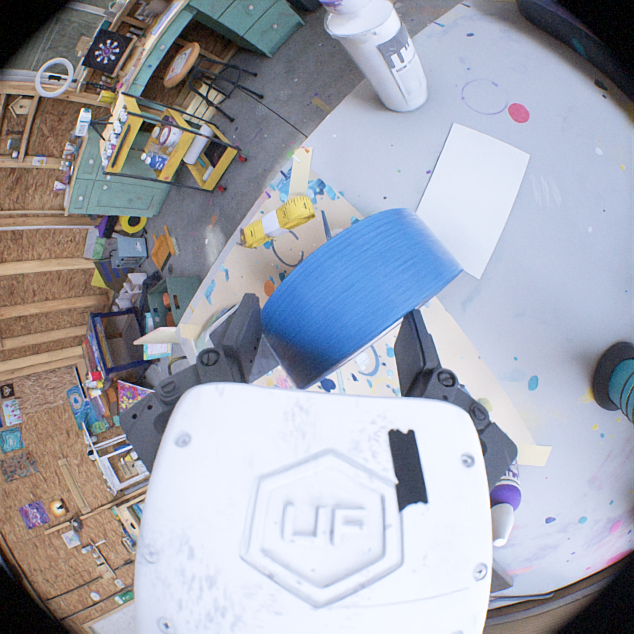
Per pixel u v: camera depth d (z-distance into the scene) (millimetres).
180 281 1605
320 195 266
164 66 1233
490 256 192
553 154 140
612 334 133
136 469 2854
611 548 93
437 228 211
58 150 1176
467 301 208
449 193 200
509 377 193
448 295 216
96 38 550
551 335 169
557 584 130
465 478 59
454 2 584
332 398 79
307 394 80
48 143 1056
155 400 95
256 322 140
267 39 1053
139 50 805
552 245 159
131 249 2002
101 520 2098
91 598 1155
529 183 160
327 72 1060
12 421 1864
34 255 1654
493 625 158
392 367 251
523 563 170
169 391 96
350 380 276
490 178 178
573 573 119
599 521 119
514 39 116
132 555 2040
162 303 1782
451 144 189
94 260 2295
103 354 1825
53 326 2486
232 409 74
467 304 208
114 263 1969
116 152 812
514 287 184
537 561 159
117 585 1551
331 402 78
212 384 80
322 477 61
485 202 185
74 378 3043
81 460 2438
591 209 131
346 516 53
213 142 1379
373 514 53
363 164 237
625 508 98
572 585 119
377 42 114
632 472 104
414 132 205
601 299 138
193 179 1697
